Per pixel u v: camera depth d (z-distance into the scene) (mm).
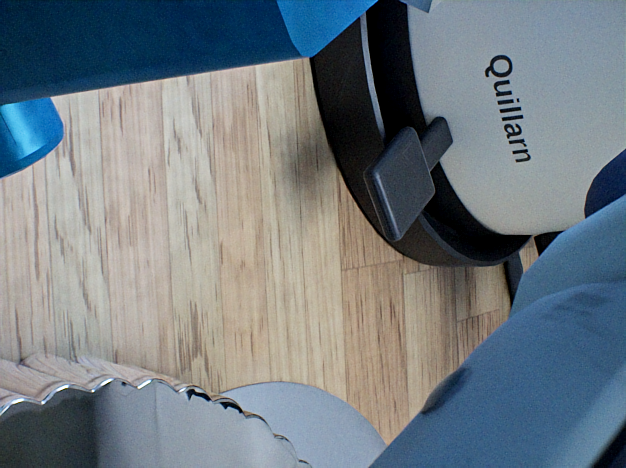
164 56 116
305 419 321
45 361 228
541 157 314
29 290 234
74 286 245
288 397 314
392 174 291
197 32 111
